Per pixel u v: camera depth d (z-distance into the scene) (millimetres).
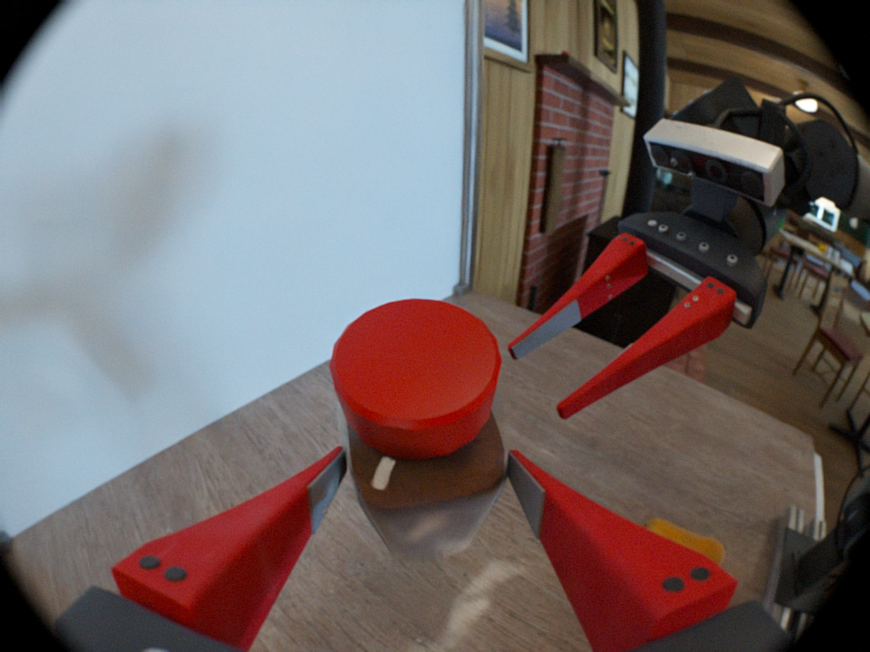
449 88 663
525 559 354
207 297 468
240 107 390
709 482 404
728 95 137
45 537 239
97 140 257
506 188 1178
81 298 311
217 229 443
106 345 358
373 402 107
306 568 342
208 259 449
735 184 126
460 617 296
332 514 412
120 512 349
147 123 302
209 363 505
